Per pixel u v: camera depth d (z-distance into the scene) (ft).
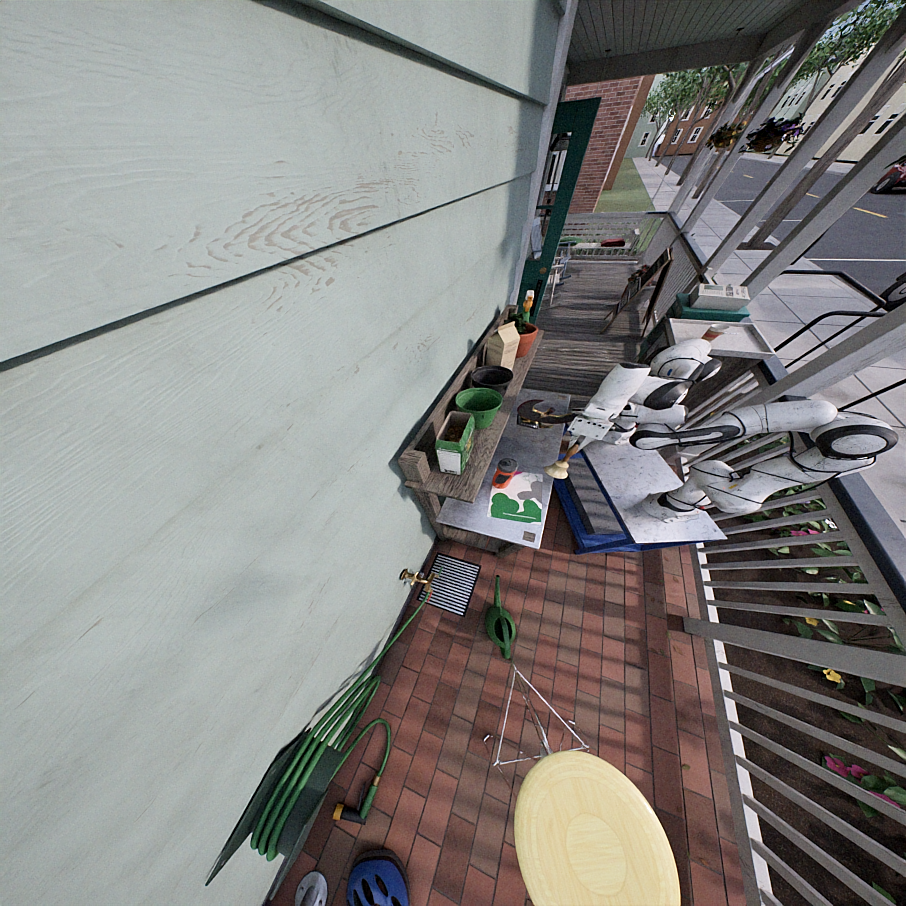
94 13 0.384
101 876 0.887
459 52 1.080
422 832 3.291
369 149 0.867
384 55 0.824
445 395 2.325
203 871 1.455
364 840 3.278
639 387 2.210
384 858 3.117
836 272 7.687
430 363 2.026
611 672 4.183
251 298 0.709
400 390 1.641
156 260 0.505
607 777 2.025
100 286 0.454
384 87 0.855
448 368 2.397
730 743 3.361
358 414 1.328
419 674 4.303
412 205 1.138
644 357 6.503
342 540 1.662
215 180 0.550
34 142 0.370
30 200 0.379
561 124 5.043
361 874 2.979
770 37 9.819
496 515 3.334
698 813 3.269
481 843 3.216
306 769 1.866
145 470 0.607
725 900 2.891
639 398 2.243
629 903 1.681
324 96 0.698
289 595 1.291
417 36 0.867
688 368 2.297
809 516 3.429
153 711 0.853
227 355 0.694
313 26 0.633
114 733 0.770
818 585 3.100
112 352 0.514
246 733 1.405
